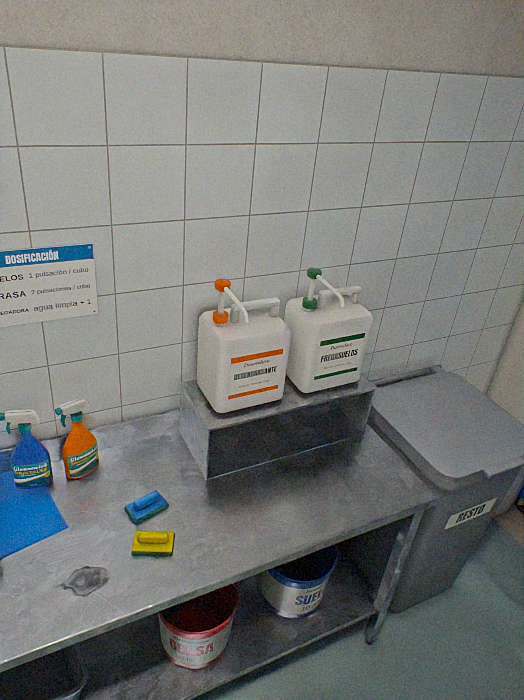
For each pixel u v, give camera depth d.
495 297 2.354
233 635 1.949
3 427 1.597
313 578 2.170
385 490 1.756
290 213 1.662
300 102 1.492
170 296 1.623
